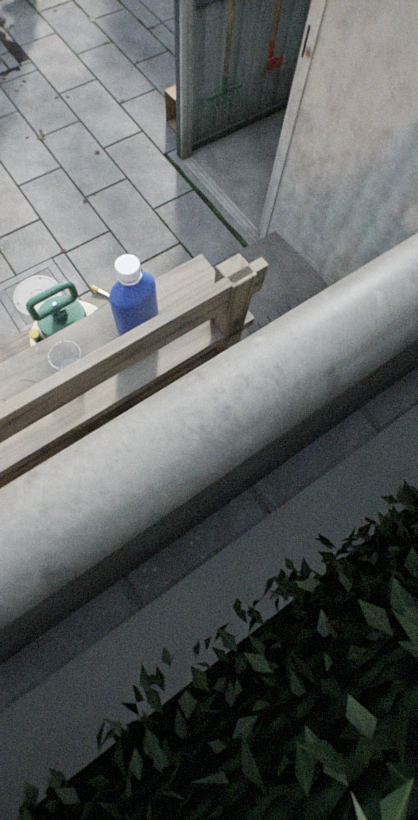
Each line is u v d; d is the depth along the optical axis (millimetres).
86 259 2324
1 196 2450
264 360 182
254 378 178
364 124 1438
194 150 2630
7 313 2191
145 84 2826
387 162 1438
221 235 2420
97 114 2710
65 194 2475
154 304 622
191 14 1909
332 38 1360
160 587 998
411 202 1449
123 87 2807
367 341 193
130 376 669
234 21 2106
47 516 156
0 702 906
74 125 2668
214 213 2479
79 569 170
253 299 1296
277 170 1931
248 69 2394
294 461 1117
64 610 625
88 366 522
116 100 2767
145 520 175
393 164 1424
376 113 1375
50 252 2331
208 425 173
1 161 2543
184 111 2318
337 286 204
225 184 2552
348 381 202
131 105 2751
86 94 2769
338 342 189
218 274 586
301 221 1993
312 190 1819
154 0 3149
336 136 1562
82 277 2289
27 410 515
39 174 2519
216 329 704
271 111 2746
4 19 3000
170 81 2847
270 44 2263
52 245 2348
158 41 2985
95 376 550
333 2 1290
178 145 2536
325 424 698
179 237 2403
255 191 2543
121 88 2803
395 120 1337
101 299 1259
